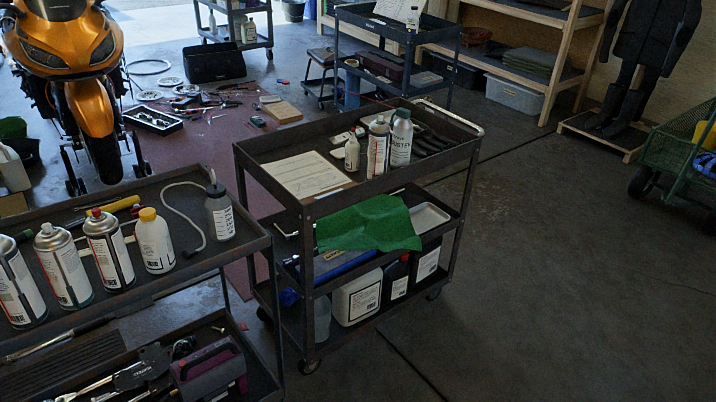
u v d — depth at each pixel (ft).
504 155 11.095
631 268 8.023
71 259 3.161
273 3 22.365
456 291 7.406
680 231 8.942
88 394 5.230
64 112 8.091
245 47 15.003
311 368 5.967
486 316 7.011
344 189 4.580
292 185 4.948
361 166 5.347
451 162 5.478
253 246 3.934
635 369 6.356
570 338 6.740
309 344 5.468
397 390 5.949
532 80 12.185
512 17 14.078
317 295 5.123
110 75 9.225
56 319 3.271
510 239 8.528
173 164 10.113
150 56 15.638
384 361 6.293
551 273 7.837
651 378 6.251
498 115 12.942
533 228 8.825
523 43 14.068
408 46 9.159
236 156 5.284
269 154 5.481
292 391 5.876
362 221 6.168
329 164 5.331
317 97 12.449
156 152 10.497
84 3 7.606
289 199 4.533
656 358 6.519
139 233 3.450
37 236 3.053
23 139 10.168
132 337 6.437
